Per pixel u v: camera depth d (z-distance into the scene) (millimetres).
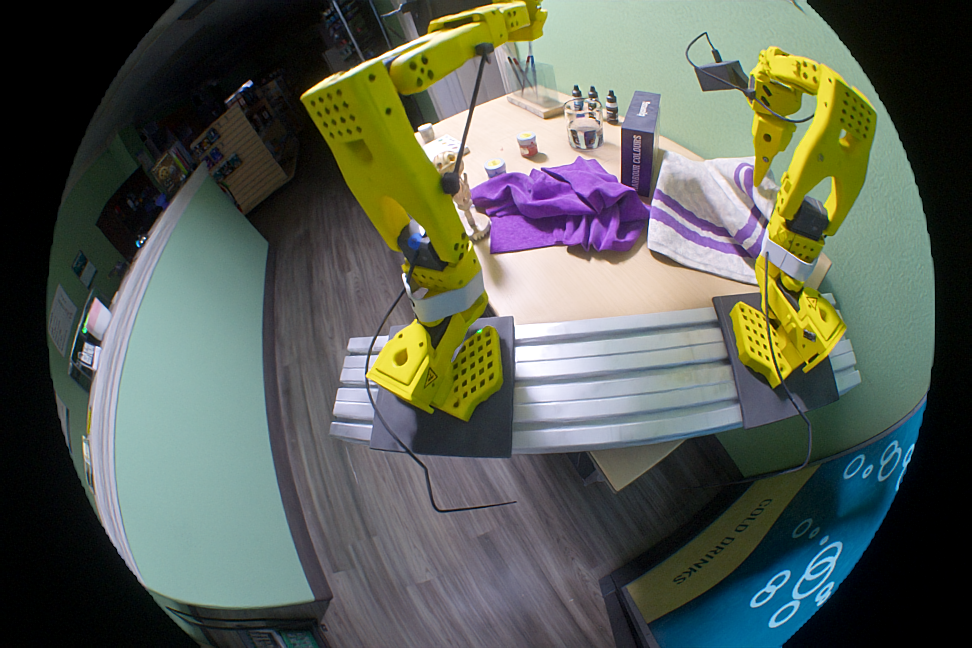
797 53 146
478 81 165
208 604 328
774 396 200
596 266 378
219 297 1389
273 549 826
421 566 948
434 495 1107
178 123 2978
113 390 461
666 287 338
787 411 188
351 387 330
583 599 762
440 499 1094
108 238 1486
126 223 1657
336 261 2037
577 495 993
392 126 135
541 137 574
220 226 1627
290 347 1724
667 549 662
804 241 164
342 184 2703
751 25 180
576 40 519
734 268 321
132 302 688
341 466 1249
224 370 1195
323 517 1122
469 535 994
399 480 1168
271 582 678
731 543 421
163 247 979
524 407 269
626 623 382
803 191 136
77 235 857
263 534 838
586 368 274
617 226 371
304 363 1626
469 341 290
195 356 1023
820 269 280
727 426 214
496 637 728
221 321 1331
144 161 2019
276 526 939
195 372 982
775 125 188
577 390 265
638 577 595
